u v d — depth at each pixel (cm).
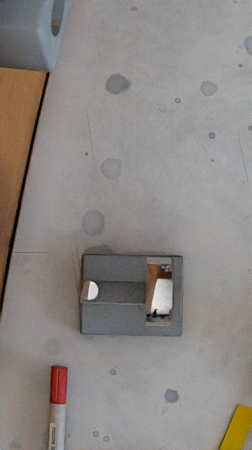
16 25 33.9
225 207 57.6
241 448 52.9
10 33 34.8
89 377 54.9
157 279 43.3
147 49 60.8
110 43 61.0
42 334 55.7
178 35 61.1
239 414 53.8
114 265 55.2
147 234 57.3
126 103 59.7
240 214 57.5
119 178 58.3
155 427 53.9
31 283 56.6
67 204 57.9
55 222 57.6
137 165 58.5
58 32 39.5
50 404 53.3
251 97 59.7
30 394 54.6
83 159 58.7
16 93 50.2
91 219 57.6
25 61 39.1
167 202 57.8
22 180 58.7
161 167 58.4
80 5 62.0
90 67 60.5
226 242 57.0
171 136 59.0
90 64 60.6
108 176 58.4
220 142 58.8
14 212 57.4
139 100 59.8
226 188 58.0
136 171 58.4
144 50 60.8
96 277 55.0
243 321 55.6
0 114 46.5
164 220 57.5
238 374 54.7
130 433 53.8
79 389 54.7
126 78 60.2
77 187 58.2
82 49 61.0
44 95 60.1
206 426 53.8
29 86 54.5
